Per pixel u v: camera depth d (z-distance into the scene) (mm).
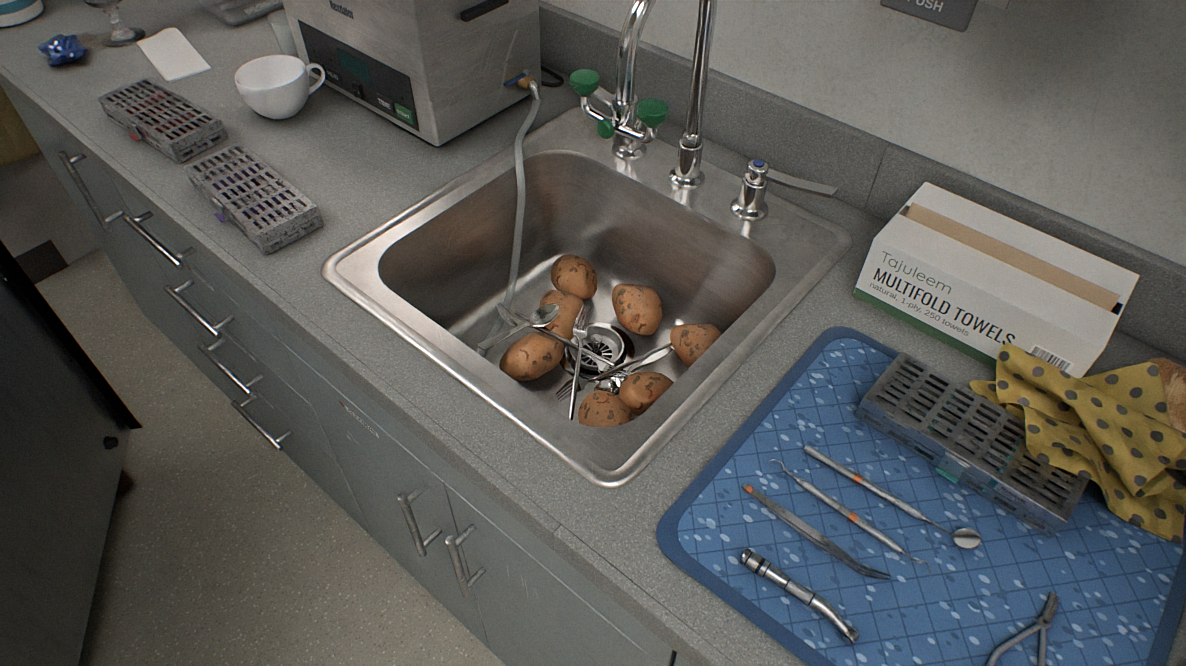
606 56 1130
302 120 1117
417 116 1033
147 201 1005
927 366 756
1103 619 615
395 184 1012
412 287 993
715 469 711
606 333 1096
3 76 1213
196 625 1503
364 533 1647
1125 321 832
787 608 621
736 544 660
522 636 1130
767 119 1002
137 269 1588
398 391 776
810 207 988
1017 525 673
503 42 1043
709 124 1073
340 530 1651
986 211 845
